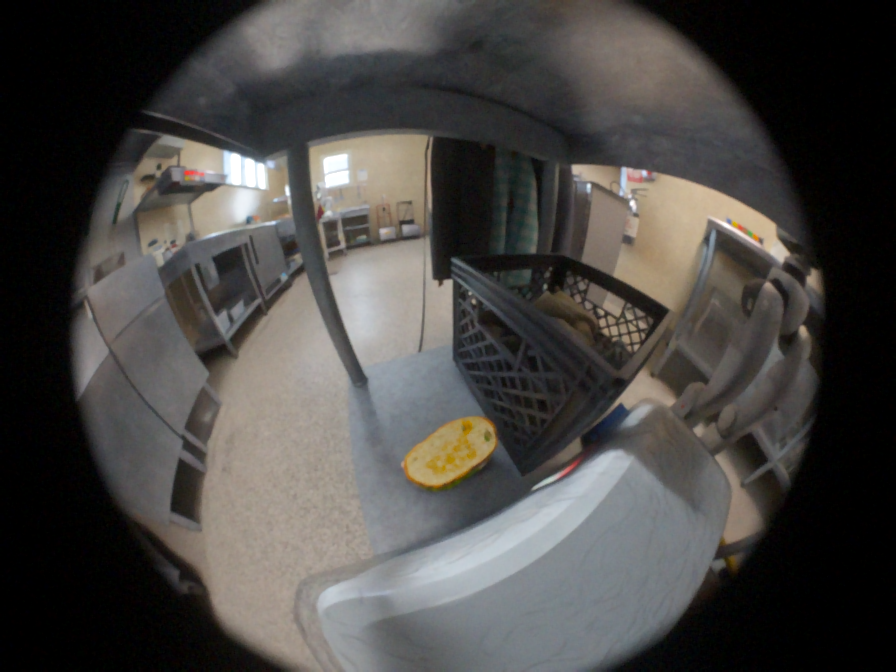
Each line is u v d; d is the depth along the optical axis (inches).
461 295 13.78
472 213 16.41
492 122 8.48
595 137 7.87
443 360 20.19
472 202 15.89
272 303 61.55
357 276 77.22
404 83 5.05
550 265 17.14
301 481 14.82
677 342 19.03
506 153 14.95
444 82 5.28
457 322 15.90
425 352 21.27
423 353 21.14
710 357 13.55
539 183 18.63
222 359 31.37
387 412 14.93
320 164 100.98
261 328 45.06
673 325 31.53
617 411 11.77
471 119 8.07
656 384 23.83
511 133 9.32
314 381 29.45
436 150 13.16
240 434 16.97
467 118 7.97
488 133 9.04
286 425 21.20
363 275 77.62
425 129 7.90
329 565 6.74
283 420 21.80
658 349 32.24
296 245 101.35
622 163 7.30
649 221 30.57
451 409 15.27
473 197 15.67
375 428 13.59
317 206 122.71
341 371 31.92
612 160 7.96
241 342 38.62
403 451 12.12
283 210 101.63
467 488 9.82
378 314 48.70
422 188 151.08
